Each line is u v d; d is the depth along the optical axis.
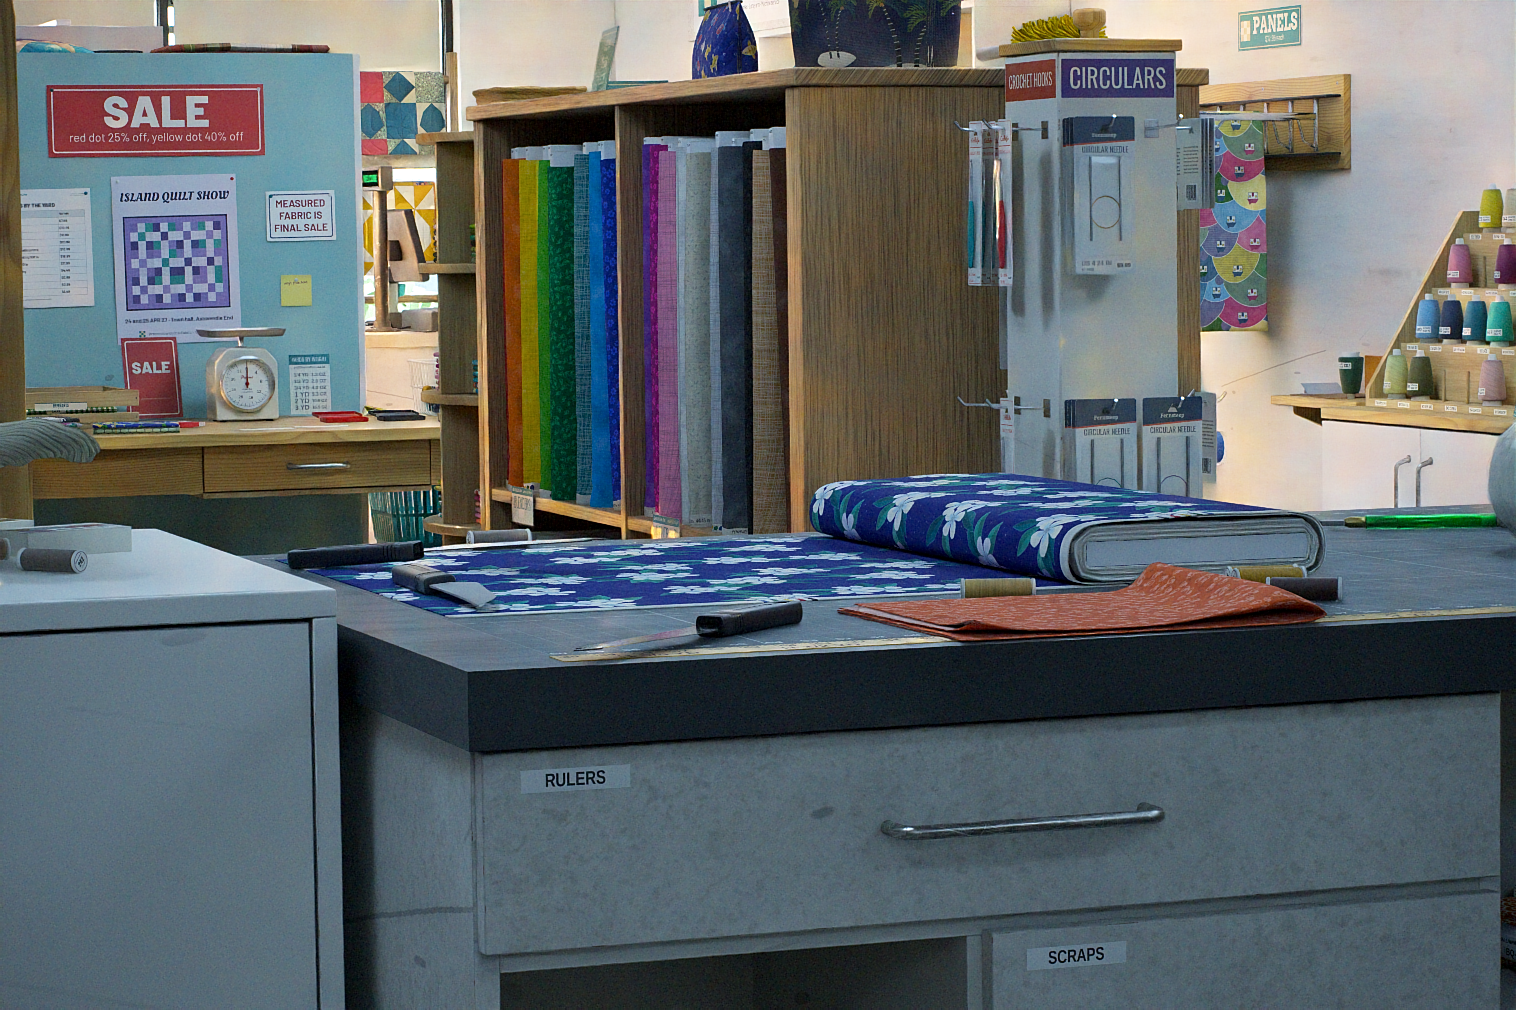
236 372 9.170
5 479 4.566
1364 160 9.481
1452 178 9.095
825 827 2.627
